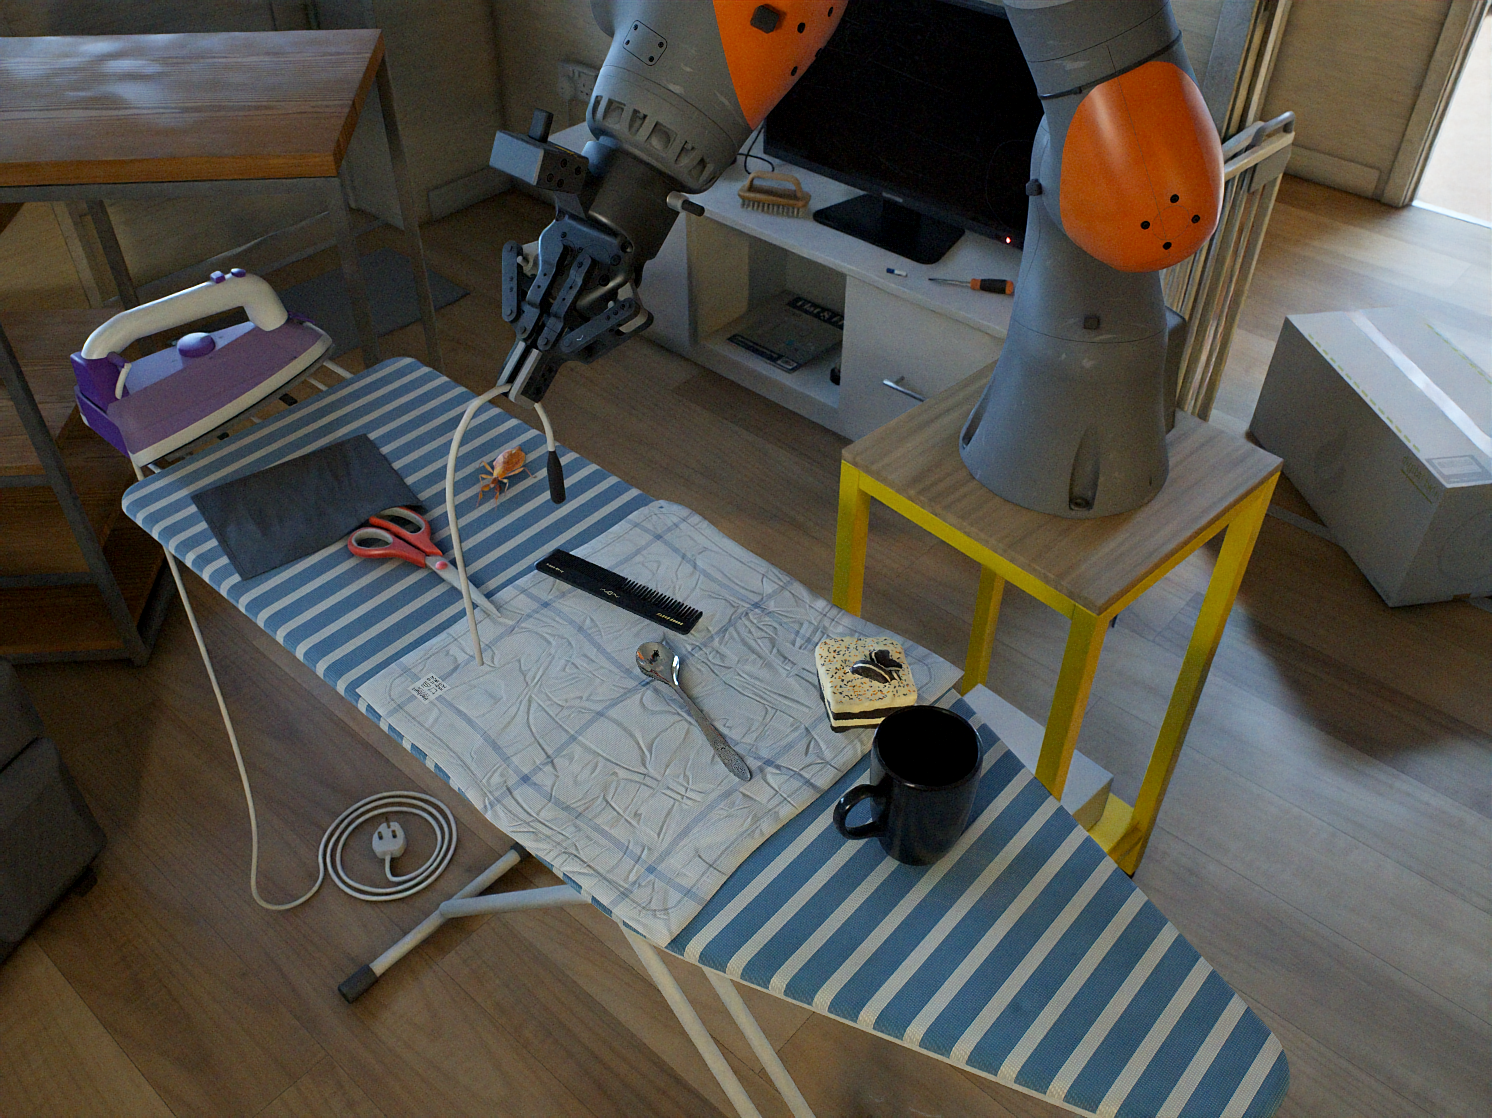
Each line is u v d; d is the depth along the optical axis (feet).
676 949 3.077
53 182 5.757
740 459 9.402
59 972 6.237
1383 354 8.686
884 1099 5.776
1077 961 3.027
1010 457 4.621
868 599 8.271
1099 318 4.310
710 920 3.107
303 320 4.910
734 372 10.123
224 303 4.600
